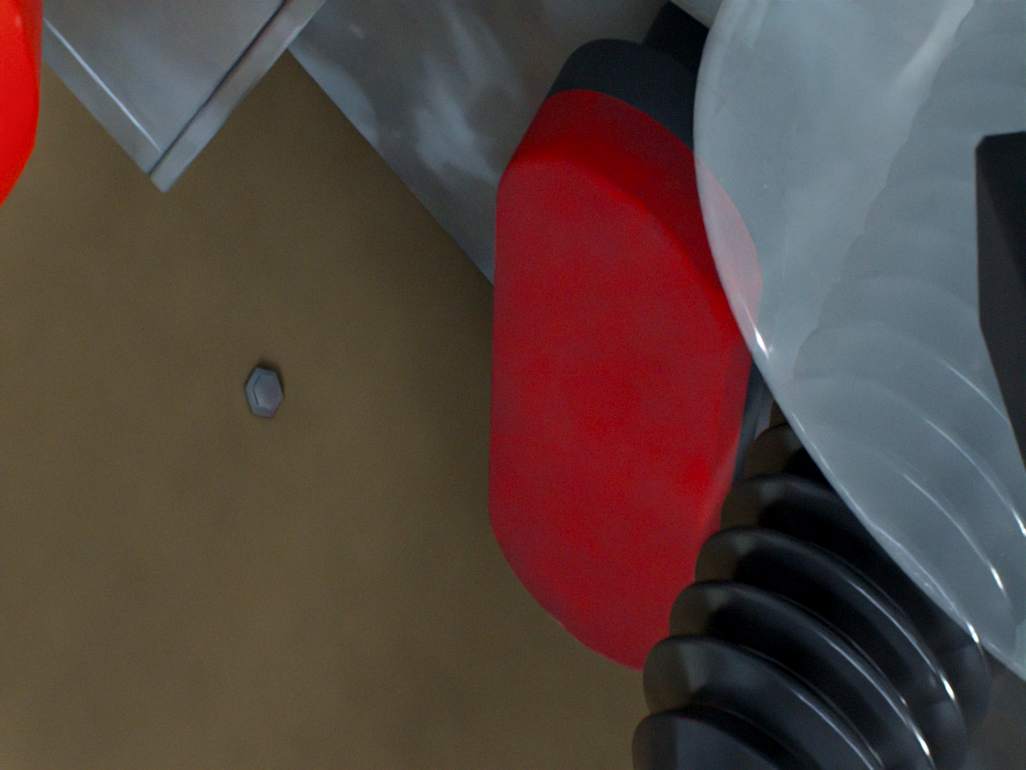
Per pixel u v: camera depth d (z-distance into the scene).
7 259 0.649
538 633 0.692
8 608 0.635
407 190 0.697
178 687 0.649
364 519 0.677
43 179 0.656
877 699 0.376
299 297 0.679
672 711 0.381
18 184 0.653
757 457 0.407
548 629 0.693
